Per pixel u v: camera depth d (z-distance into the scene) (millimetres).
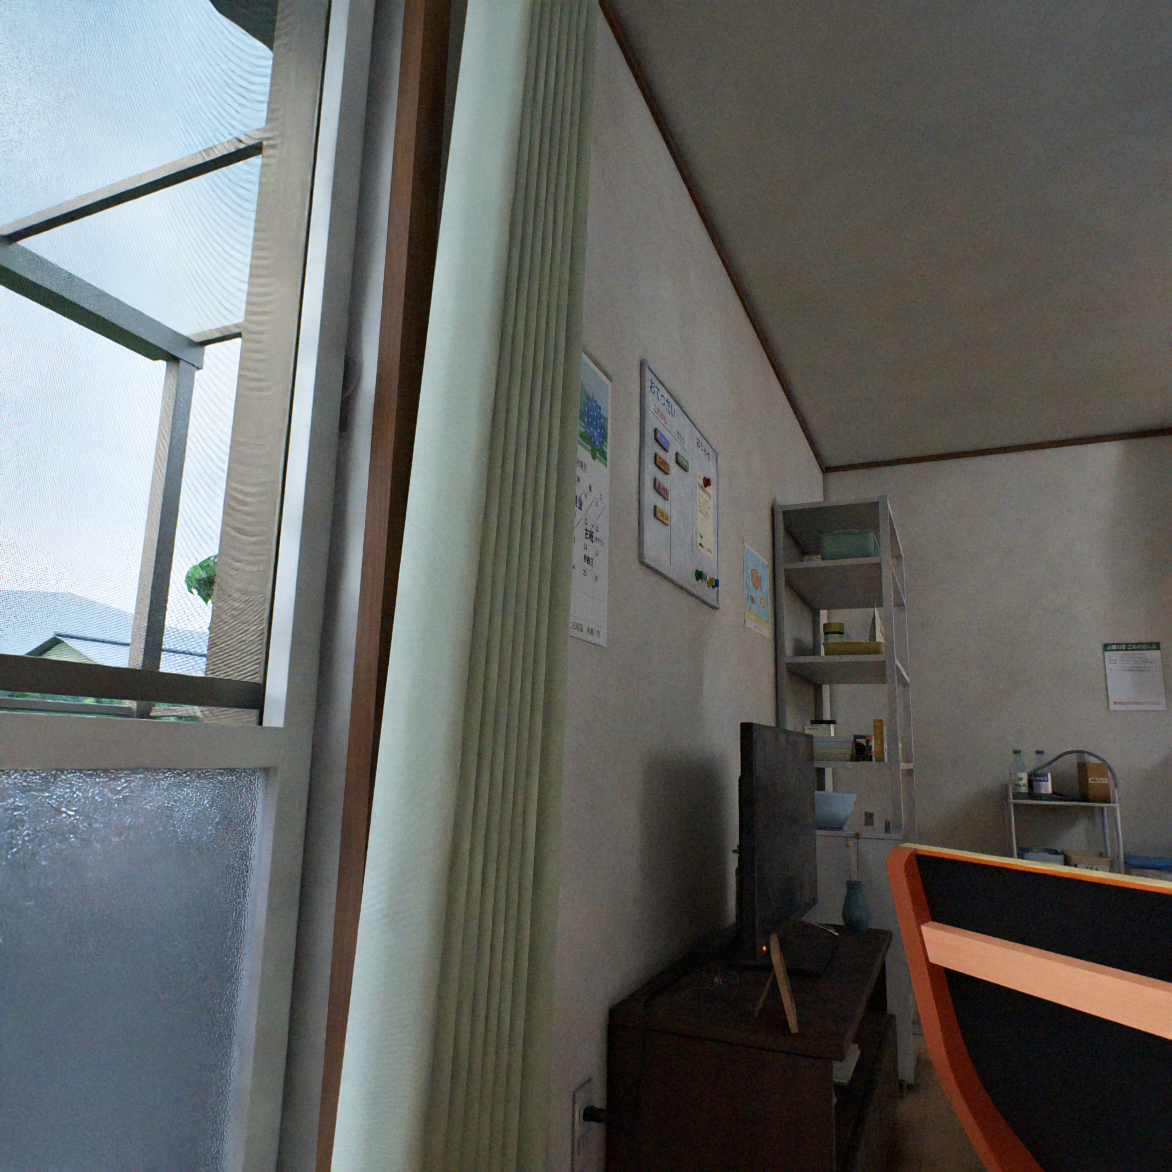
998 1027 961
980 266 2763
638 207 1969
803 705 3687
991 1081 999
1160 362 3384
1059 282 2843
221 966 813
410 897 854
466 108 1062
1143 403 3768
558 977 1369
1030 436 4176
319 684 1003
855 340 3268
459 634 916
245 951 840
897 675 3505
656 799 1854
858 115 2130
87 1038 686
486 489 1004
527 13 1088
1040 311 3027
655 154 2117
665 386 2043
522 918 1055
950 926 1003
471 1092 940
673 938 1907
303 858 965
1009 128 2161
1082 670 4005
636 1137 1478
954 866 982
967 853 978
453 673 906
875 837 2587
